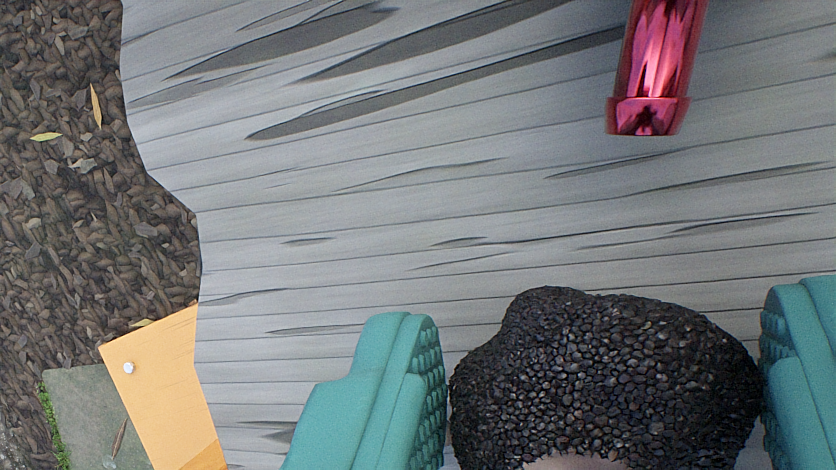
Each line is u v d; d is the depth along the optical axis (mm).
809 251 120
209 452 1078
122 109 1134
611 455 114
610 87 129
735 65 119
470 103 141
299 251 170
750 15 116
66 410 1409
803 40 114
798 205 119
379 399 119
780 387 96
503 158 142
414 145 150
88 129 1180
